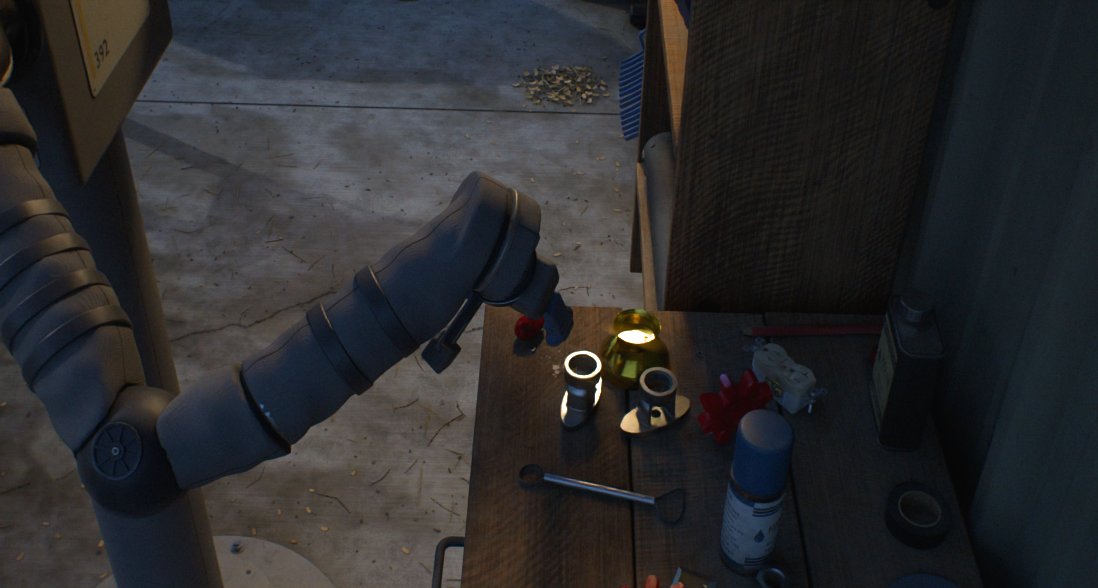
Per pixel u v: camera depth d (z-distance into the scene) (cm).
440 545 122.5
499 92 339.1
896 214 137.3
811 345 134.0
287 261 281.8
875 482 119.2
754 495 104.4
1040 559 106.9
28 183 98.6
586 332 135.0
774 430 103.1
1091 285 95.4
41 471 232.9
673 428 124.3
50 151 117.5
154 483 93.6
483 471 119.5
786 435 102.7
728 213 137.8
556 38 362.5
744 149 132.8
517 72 347.4
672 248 140.9
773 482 103.6
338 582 214.7
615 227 293.3
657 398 120.7
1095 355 97.1
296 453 237.0
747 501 105.1
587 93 336.7
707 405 118.7
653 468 120.2
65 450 237.0
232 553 213.0
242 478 232.3
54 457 235.6
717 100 129.3
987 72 119.2
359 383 95.4
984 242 121.7
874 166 133.6
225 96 335.4
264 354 95.2
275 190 302.7
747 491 104.7
